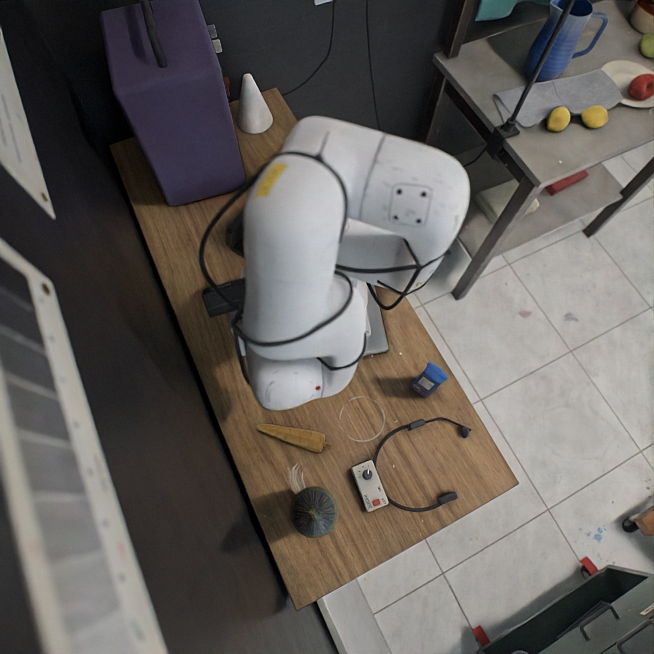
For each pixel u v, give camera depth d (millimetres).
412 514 719
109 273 521
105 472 270
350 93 1281
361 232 564
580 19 1043
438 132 1649
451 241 426
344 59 1166
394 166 362
